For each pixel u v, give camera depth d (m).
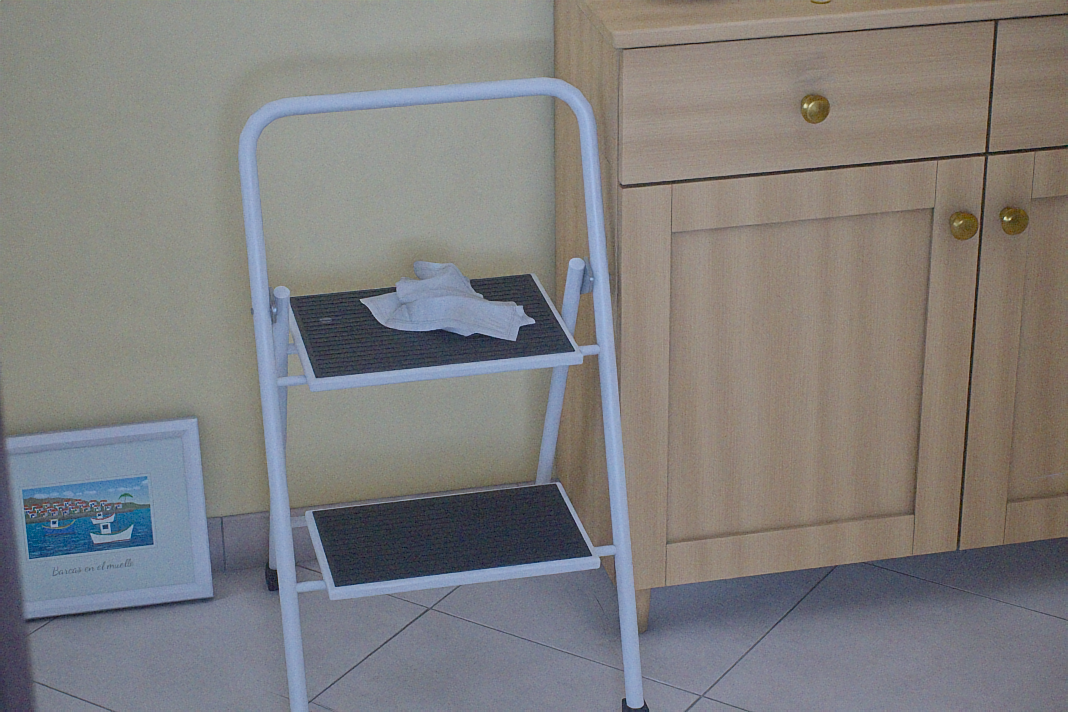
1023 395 3.098
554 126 3.166
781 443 3.048
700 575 3.092
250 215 2.805
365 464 3.306
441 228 3.190
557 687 3.049
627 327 2.925
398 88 2.838
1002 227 2.954
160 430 3.191
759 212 2.902
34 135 3.019
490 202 3.190
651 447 3.000
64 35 2.976
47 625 3.194
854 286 2.980
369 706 3.014
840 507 3.106
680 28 2.777
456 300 2.900
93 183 3.061
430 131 3.131
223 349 3.191
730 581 3.280
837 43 2.835
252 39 3.030
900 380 3.049
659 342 2.943
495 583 3.281
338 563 2.856
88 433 3.172
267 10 3.020
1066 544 3.363
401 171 3.145
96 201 3.071
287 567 2.842
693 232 2.902
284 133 3.089
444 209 3.180
